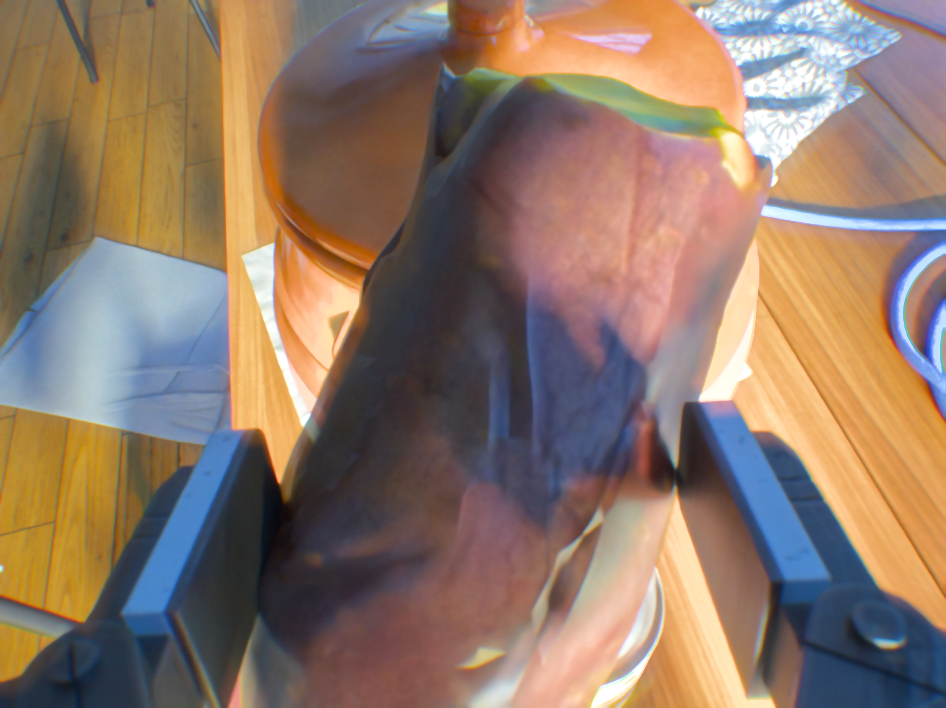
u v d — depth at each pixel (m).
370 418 0.111
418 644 0.096
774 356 0.468
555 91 0.107
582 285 0.104
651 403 0.110
